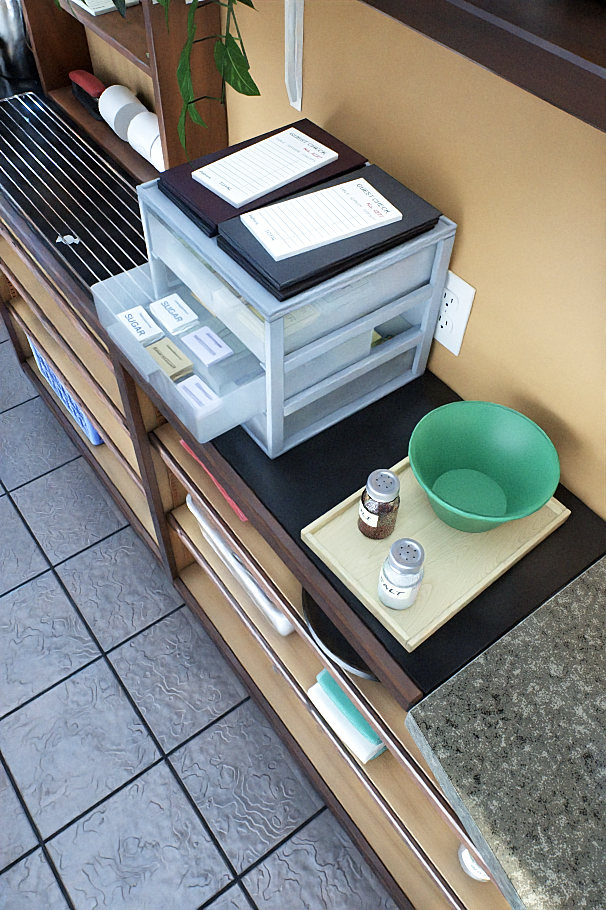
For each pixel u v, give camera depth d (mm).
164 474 1507
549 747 744
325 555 856
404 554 768
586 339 807
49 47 1480
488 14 431
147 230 947
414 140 882
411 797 1251
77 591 1939
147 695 1772
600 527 909
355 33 879
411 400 1035
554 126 715
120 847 1569
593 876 674
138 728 1723
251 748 1700
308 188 891
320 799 1635
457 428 917
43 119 1495
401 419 1013
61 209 1303
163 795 1634
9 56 1559
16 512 2089
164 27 1048
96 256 1222
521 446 899
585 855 684
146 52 1133
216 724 1732
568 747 745
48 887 1521
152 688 1783
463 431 921
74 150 1424
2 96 1550
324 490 936
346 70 922
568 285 793
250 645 1698
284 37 993
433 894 1396
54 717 1735
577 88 404
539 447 876
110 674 1802
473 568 865
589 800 714
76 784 1645
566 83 408
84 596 1931
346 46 902
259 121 1140
